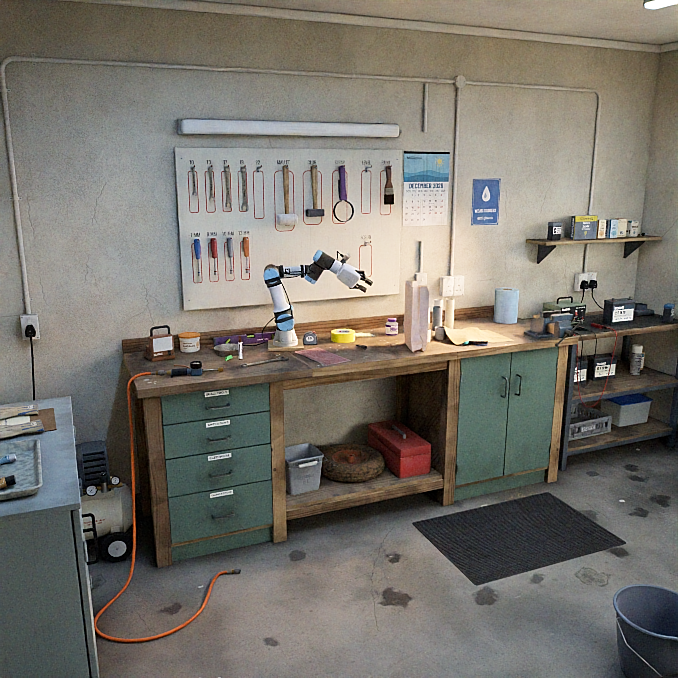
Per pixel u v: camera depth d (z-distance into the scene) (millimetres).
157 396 2940
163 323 3488
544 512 3624
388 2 3219
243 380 3036
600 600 2887
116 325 3398
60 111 3080
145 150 3262
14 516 1668
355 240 3764
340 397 3994
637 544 3318
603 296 4615
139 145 3246
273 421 3185
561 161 4224
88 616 1812
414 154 3815
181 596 2921
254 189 3478
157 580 3035
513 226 4195
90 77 3096
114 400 3480
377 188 3744
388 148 3751
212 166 3369
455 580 3035
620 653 2435
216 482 3143
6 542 1679
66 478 1858
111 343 3408
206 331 3586
